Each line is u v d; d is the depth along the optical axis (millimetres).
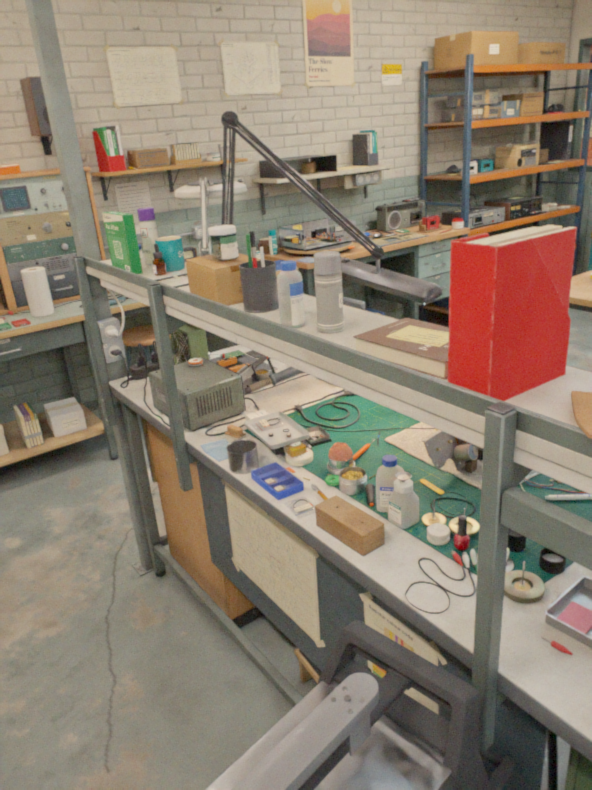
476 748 936
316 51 4222
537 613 1091
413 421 1799
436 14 4728
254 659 1947
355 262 1730
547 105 5642
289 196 4422
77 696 2055
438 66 4728
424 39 4728
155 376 1919
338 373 1094
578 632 1022
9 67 3229
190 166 3703
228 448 1623
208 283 1481
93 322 2128
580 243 6150
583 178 5550
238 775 925
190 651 2199
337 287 1204
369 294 5001
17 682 2126
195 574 2374
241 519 1764
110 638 2283
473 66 4419
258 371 2158
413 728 965
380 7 4426
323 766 863
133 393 2146
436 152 5124
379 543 1284
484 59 4548
